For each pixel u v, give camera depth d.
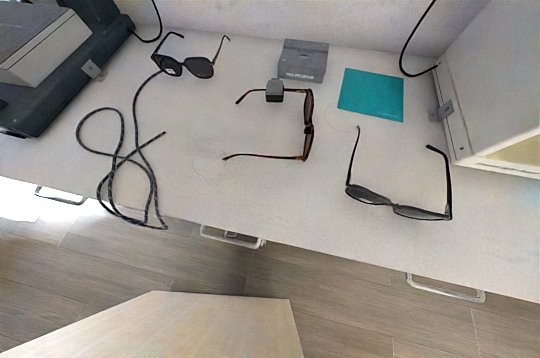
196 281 0.953
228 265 0.981
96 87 0.347
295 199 0.249
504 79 0.214
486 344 0.830
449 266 0.213
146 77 0.356
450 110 0.279
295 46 0.342
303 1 0.333
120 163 0.272
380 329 0.859
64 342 0.437
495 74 0.225
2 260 1.010
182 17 0.406
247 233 0.232
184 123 0.307
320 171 0.266
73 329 0.496
